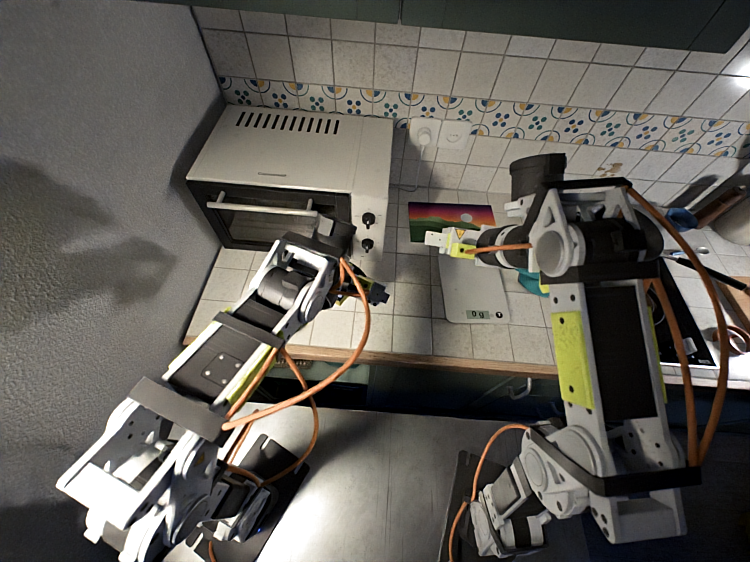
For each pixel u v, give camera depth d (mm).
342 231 438
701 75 726
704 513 1377
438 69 752
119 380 576
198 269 802
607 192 317
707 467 1473
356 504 613
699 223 1003
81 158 469
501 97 797
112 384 561
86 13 458
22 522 428
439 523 604
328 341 762
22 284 404
